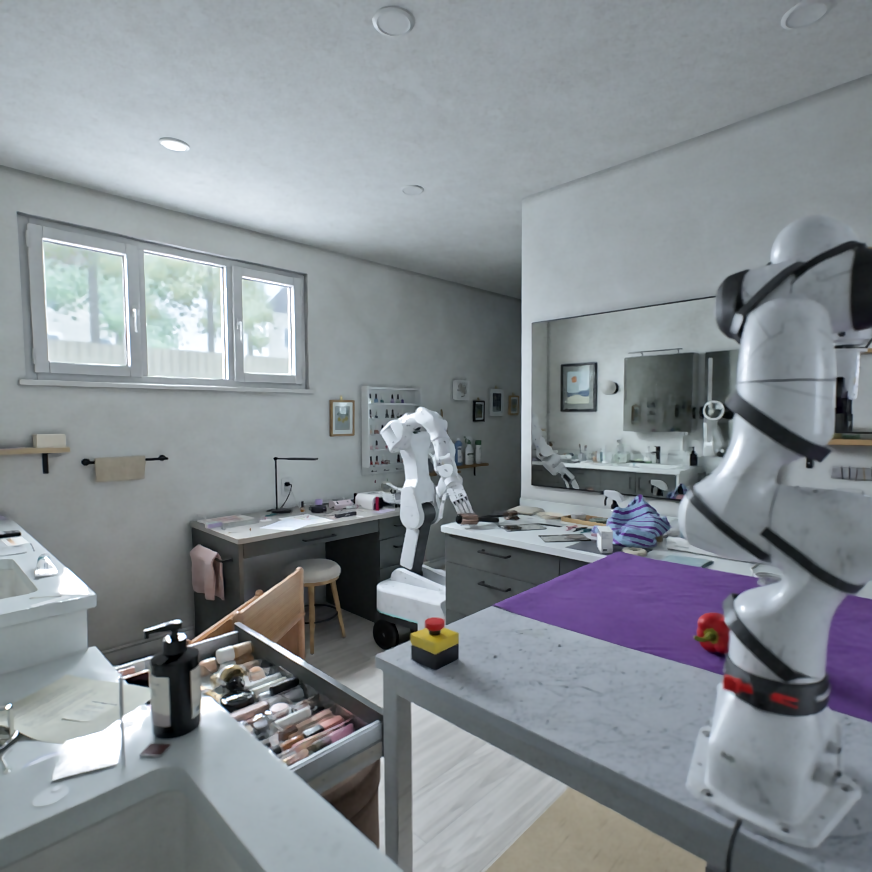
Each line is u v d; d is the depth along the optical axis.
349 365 4.009
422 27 1.636
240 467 3.423
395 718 1.039
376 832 1.449
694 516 0.740
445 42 1.702
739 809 0.629
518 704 0.877
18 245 2.587
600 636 1.142
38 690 1.218
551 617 1.252
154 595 3.074
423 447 3.207
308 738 1.201
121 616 2.955
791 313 0.656
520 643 1.113
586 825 1.478
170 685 0.776
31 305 2.647
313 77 1.874
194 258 3.218
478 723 0.890
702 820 0.636
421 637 1.019
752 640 0.690
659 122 2.174
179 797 0.727
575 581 1.511
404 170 2.589
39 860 0.630
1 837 0.604
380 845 1.695
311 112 2.089
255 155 2.432
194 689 0.800
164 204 2.992
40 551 1.872
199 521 3.185
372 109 2.070
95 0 1.535
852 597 1.371
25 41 1.703
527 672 0.987
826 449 0.666
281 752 1.158
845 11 1.592
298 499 3.734
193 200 2.938
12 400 2.587
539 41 1.700
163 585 3.108
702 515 0.731
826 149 1.978
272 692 1.372
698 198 2.293
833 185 1.967
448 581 2.569
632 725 0.815
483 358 5.126
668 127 2.212
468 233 3.500
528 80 1.896
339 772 1.100
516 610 1.295
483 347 5.120
